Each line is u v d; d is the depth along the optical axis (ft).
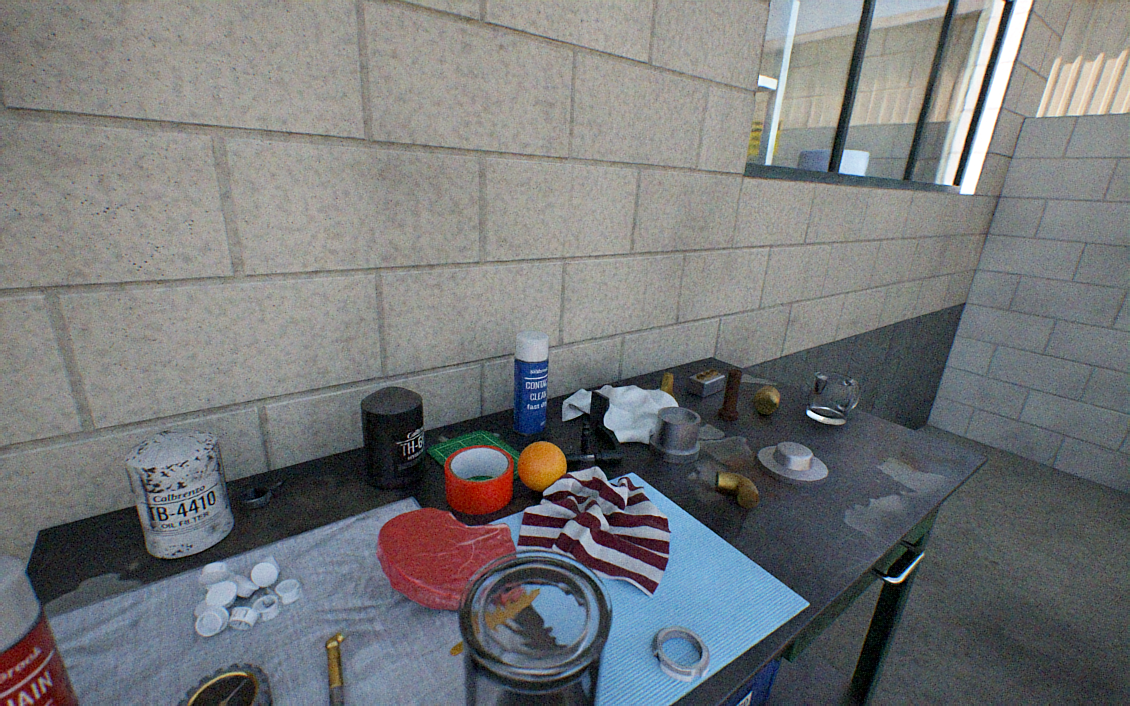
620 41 3.285
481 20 2.732
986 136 8.038
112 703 1.514
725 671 1.723
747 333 5.261
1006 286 9.125
